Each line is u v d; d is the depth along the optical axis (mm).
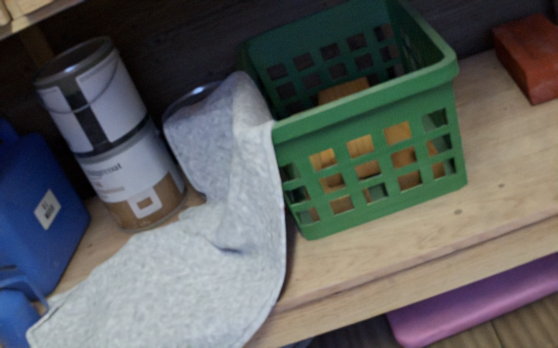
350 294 865
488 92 1102
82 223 1196
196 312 885
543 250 855
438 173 933
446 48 830
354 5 1134
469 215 856
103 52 1010
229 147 1032
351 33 1157
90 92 1004
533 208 819
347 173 875
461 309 1013
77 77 987
